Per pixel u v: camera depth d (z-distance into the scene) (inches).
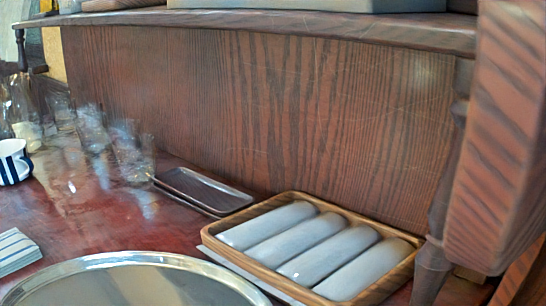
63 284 16.48
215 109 24.39
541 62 3.17
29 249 18.00
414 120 15.82
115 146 32.22
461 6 12.56
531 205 4.73
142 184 26.07
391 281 15.40
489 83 3.63
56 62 46.06
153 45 26.44
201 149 27.17
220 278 17.29
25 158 25.13
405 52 14.88
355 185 19.28
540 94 3.31
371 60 16.05
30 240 18.83
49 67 48.84
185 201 23.05
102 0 19.61
